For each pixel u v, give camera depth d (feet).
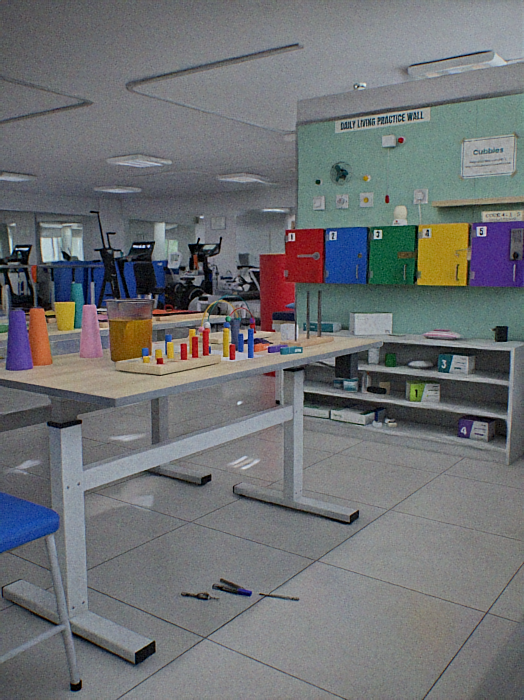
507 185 11.673
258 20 12.964
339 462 11.430
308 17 12.810
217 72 16.495
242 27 13.348
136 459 6.697
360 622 6.342
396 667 5.636
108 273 35.593
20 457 11.751
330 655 5.809
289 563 7.590
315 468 11.098
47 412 8.869
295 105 19.960
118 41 14.180
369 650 5.883
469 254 11.578
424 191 12.541
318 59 15.453
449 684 5.407
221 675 5.530
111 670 5.600
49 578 7.236
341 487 10.157
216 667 5.639
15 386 5.725
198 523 8.760
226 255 44.472
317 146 13.828
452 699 5.222
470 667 5.634
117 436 13.167
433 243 11.940
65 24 13.167
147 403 16.263
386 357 12.673
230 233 44.073
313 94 18.661
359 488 10.111
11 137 24.966
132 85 17.476
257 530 8.528
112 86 17.787
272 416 8.628
